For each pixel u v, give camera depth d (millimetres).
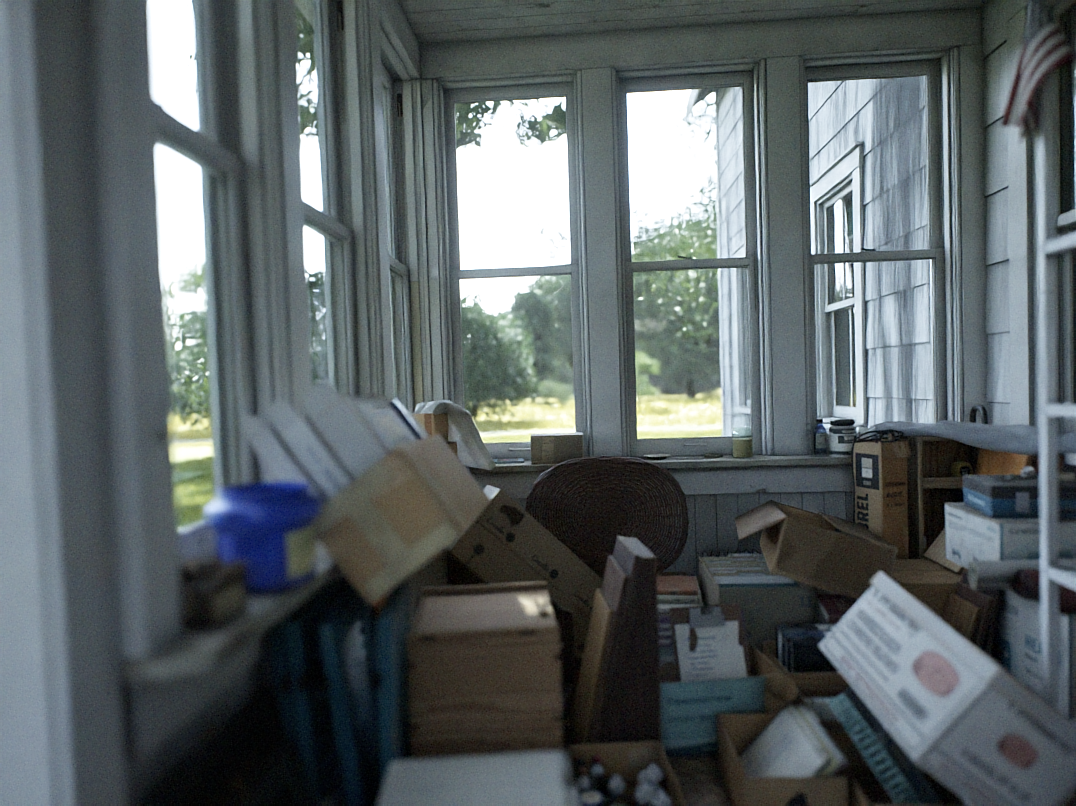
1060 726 1395
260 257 1613
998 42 2839
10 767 830
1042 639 1602
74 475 850
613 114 3071
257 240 1612
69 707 831
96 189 902
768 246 3047
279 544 1195
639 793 1719
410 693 1528
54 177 832
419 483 1383
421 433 1721
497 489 2448
